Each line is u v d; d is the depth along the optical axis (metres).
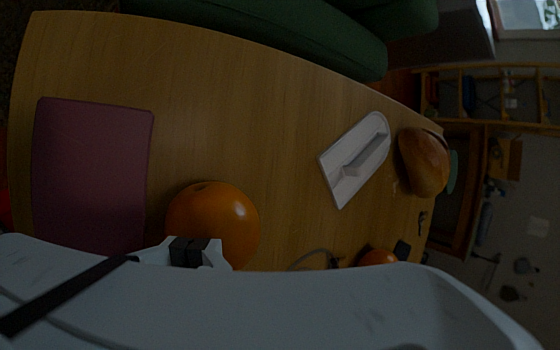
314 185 0.254
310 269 0.268
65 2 0.456
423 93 1.740
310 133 0.241
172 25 0.148
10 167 0.089
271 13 0.347
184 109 0.166
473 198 1.225
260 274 0.067
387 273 0.065
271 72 0.205
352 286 0.060
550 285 0.839
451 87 1.756
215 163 0.187
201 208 0.126
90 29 0.112
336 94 0.256
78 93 0.117
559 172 0.915
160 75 0.151
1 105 0.384
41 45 0.090
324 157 0.255
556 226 0.903
